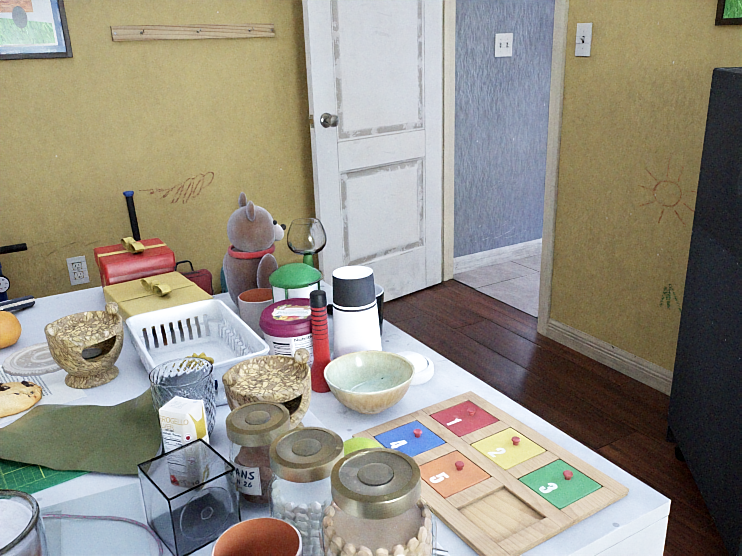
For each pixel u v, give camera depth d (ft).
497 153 11.952
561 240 8.935
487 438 3.045
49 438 2.906
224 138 9.374
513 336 9.543
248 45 9.191
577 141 8.359
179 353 3.749
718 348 5.241
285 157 9.916
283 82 9.587
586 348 8.863
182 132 9.060
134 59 8.509
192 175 9.288
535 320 10.056
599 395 7.908
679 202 7.274
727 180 5.134
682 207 7.254
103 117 8.511
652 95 7.307
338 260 10.011
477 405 3.324
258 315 4.140
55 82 8.132
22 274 8.531
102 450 2.820
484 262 12.453
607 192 8.105
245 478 2.409
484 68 11.303
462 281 11.779
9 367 3.627
